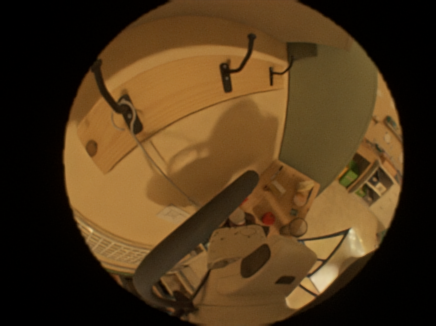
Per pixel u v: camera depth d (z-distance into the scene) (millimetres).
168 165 182
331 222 765
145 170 147
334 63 114
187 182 238
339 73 127
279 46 191
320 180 471
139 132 100
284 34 112
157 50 59
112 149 74
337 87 174
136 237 157
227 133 257
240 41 127
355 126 186
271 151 539
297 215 367
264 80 219
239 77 170
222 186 360
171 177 199
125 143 90
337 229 643
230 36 107
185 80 112
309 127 390
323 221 832
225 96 176
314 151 431
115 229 93
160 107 110
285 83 329
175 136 168
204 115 189
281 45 191
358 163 842
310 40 90
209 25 68
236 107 233
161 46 58
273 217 352
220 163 294
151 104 98
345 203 838
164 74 86
